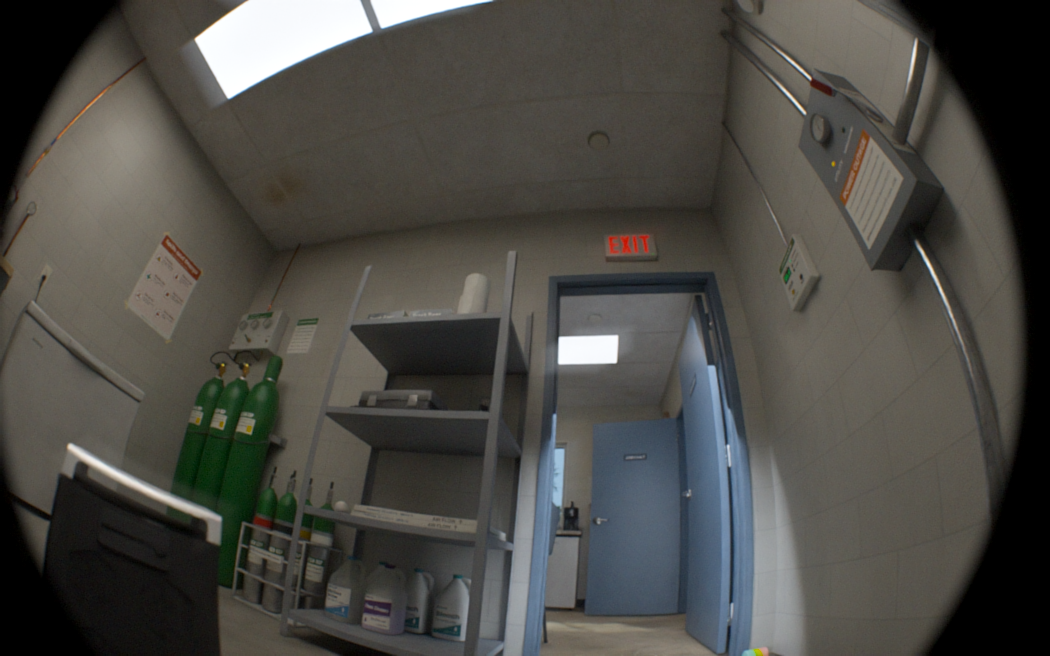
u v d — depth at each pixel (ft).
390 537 5.946
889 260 2.186
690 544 7.619
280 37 5.180
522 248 8.550
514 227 8.942
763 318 5.774
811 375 4.141
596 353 14.092
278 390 7.971
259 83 6.006
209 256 8.119
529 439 6.394
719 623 4.591
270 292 9.783
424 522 4.340
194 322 7.729
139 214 5.801
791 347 4.747
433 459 6.528
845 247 3.155
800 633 3.184
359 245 9.829
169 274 6.886
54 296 3.783
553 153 7.573
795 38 2.904
